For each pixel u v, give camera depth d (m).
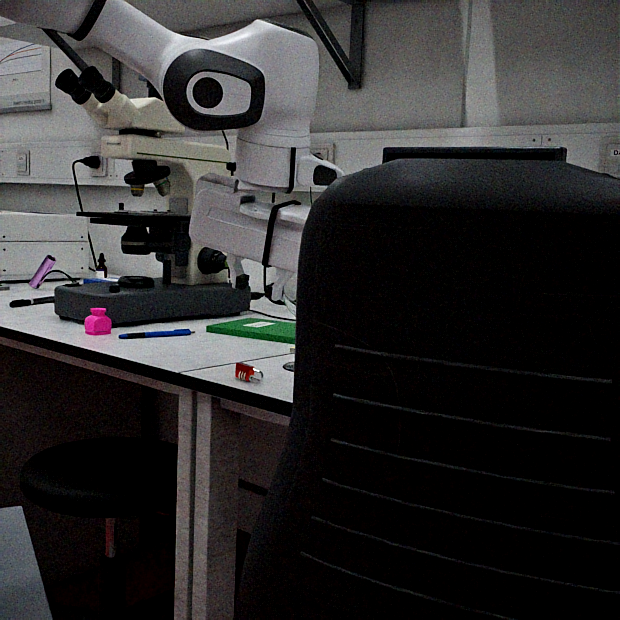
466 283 0.464
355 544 0.569
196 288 1.554
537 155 1.147
